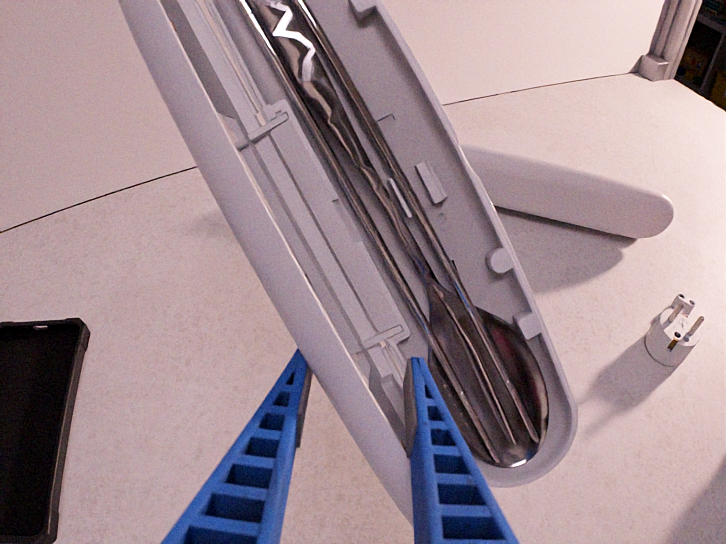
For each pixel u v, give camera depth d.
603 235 0.446
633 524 0.259
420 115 0.173
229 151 0.120
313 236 0.176
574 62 0.673
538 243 0.431
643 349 0.354
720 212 0.494
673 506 0.266
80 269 0.378
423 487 0.108
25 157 0.376
